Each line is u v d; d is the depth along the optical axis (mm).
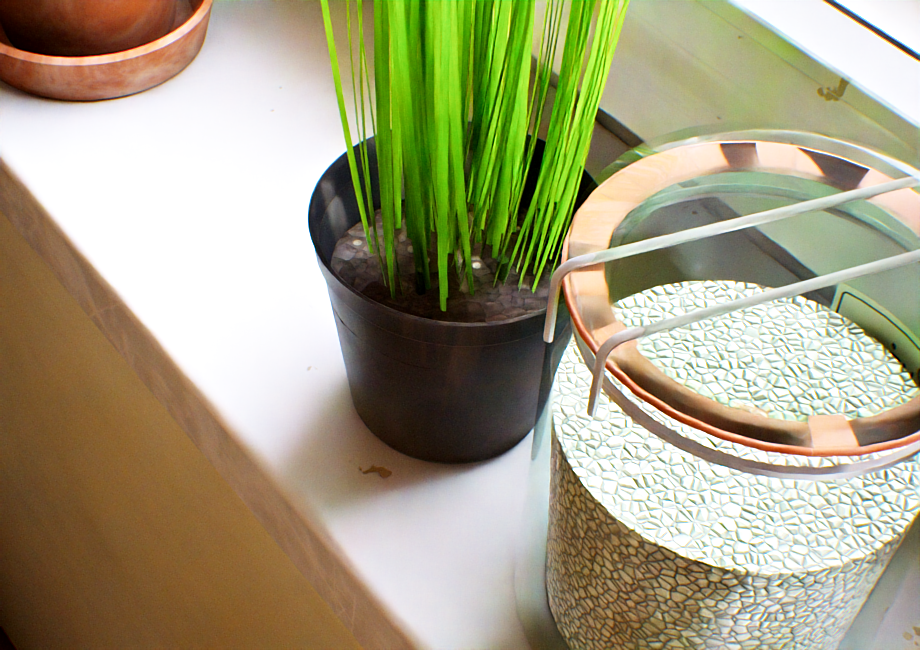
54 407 864
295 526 462
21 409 941
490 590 435
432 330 407
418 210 403
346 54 613
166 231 535
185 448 684
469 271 423
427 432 452
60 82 572
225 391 484
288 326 505
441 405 439
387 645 440
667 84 488
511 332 410
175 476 718
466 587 436
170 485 732
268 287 517
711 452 320
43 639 1275
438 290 444
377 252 452
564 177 444
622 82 506
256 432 472
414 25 370
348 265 449
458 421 445
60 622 1167
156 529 792
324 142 573
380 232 459
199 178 555
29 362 867
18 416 958
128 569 889
